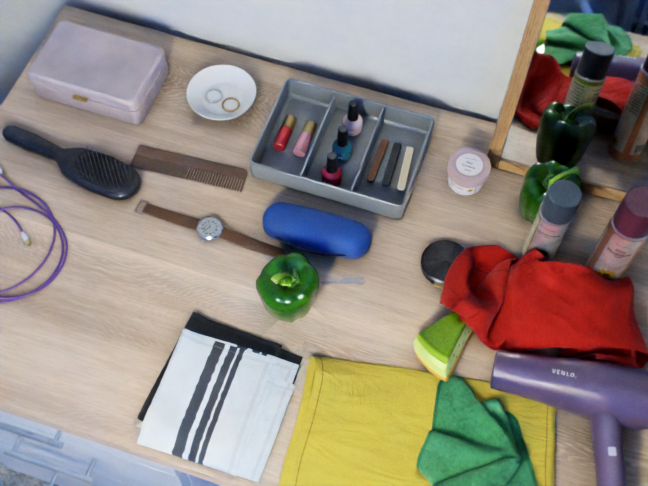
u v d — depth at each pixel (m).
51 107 1.416
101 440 1.170
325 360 1.208
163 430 1.161
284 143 1.364
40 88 1.398
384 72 1.417
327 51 1.420
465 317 1.190
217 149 1.381
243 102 1.410
